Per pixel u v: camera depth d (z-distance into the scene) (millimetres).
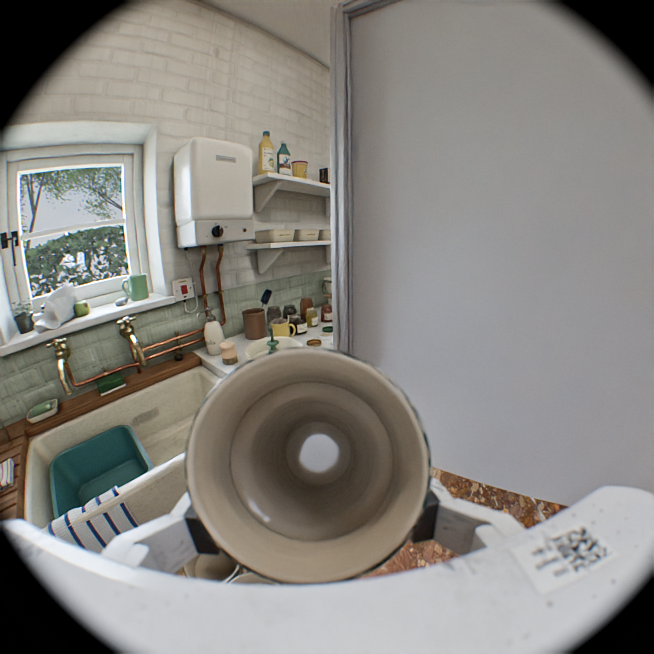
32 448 397
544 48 169
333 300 484
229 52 728
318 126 1317
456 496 419
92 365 676
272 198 1208
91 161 629
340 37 294
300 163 1130
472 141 291
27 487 282
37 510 266
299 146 1251
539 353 327
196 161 675
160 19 426
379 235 424
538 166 253
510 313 339
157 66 537
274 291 1365
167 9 416
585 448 303
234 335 1206
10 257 453
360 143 386
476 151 293
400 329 455
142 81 526
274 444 132
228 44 702
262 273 1273
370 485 104
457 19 210
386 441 107
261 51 841
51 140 429
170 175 772
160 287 919
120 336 758
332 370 91
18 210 444
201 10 517
